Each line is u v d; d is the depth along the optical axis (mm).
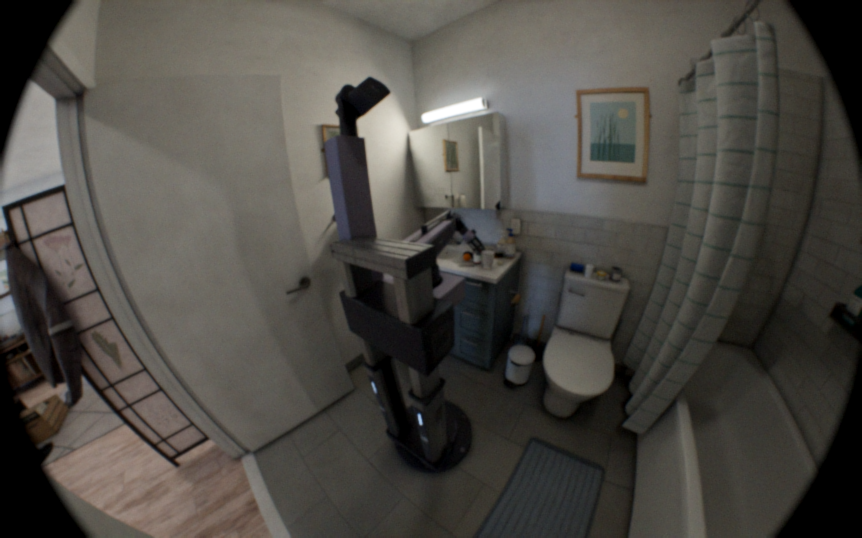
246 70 698
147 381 587
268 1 610
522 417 1145
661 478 424
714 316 410
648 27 542
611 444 828
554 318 1524
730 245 380
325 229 1297
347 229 645
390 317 552
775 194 389
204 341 702
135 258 455
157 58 365
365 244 577
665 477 406
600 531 455
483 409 1245
